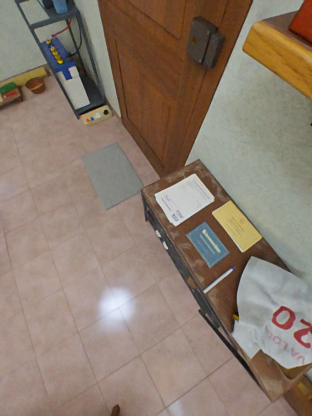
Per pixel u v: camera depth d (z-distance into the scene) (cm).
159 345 89.5
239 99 36.0
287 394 71.4
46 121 153.6
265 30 12.5
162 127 79.7
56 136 146.3
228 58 33.8
